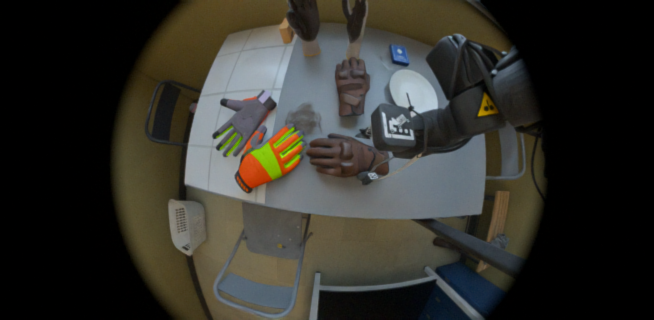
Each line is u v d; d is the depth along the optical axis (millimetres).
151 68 404
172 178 910
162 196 778
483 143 374
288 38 366
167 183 846
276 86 378
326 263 1063
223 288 354
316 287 853
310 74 383
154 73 465
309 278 1053
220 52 390
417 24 331
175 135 909
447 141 123
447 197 363
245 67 384
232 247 1064
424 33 360
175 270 745
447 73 81
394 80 369
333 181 366
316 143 323
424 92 374
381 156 319
